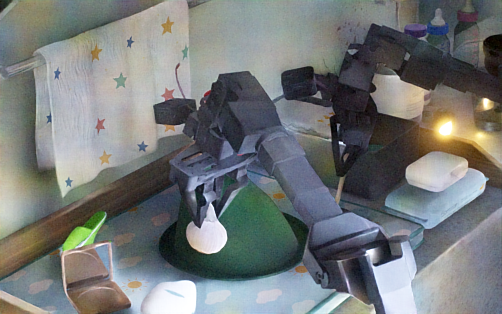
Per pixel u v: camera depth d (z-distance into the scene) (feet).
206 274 5.623
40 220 5.957
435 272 6.072
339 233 4.279
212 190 4.931
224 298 5.457
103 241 5.496
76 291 5.544
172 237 5.999
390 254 4.150
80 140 5.768
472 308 6.589
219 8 6.824
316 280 4.209
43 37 5.764
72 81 5.641
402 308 4.066
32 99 5.807
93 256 5.513
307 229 5.976
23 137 5.821
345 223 4.318
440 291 6.181
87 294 5.499
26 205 5.954
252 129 4.521
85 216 6.169
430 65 4.975
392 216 6.179
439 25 7.995
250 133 4.515
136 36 5.943
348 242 4.299
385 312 4.034
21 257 5.861
